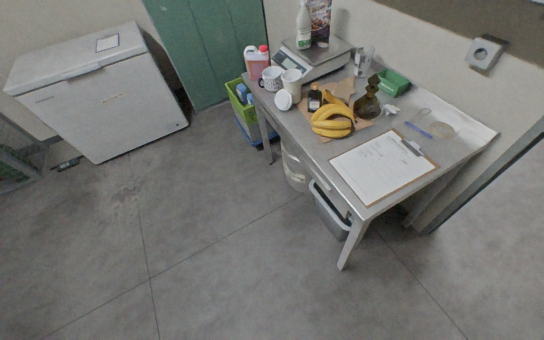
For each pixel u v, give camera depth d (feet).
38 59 5.532
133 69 5.714
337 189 2.653
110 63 5.404
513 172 5.560
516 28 2.231
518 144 2.622
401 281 4.444
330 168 2.831
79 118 5.867
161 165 6.821
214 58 6.917
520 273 4.328
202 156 6.870
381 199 2.510
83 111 5.804
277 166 6.373
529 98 2.372
